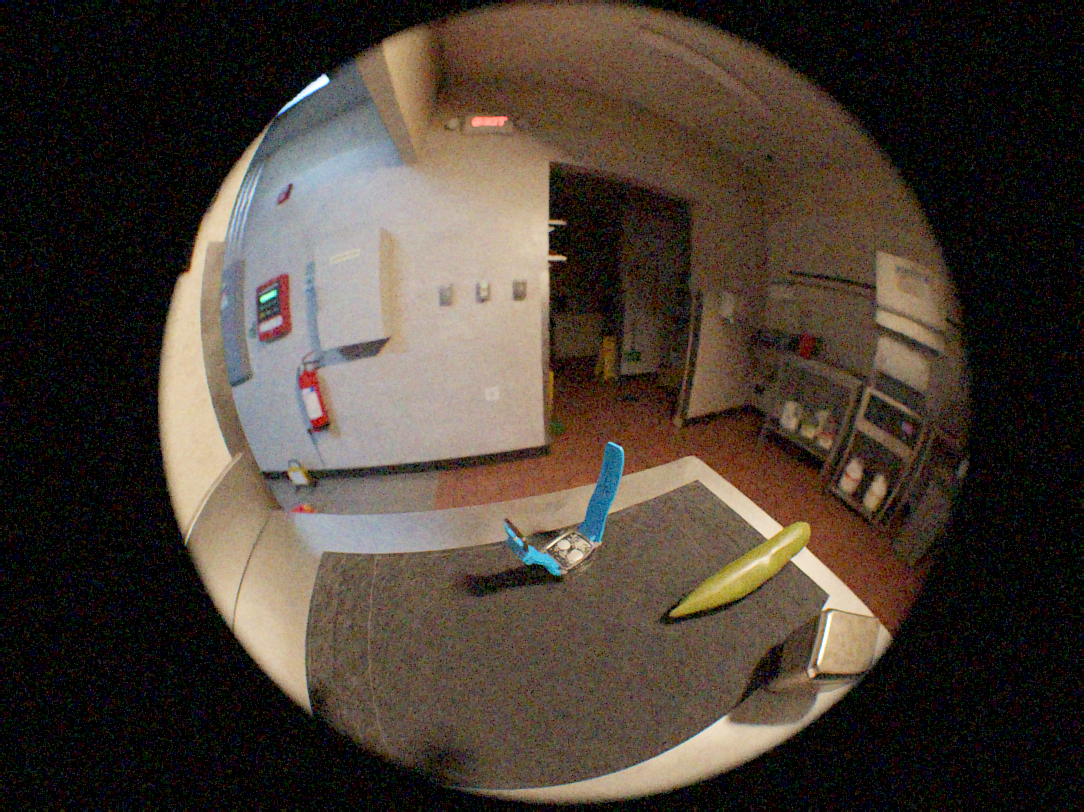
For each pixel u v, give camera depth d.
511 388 1.605
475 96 0.693
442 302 1.241
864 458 1.114
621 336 3.343
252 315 0.698
